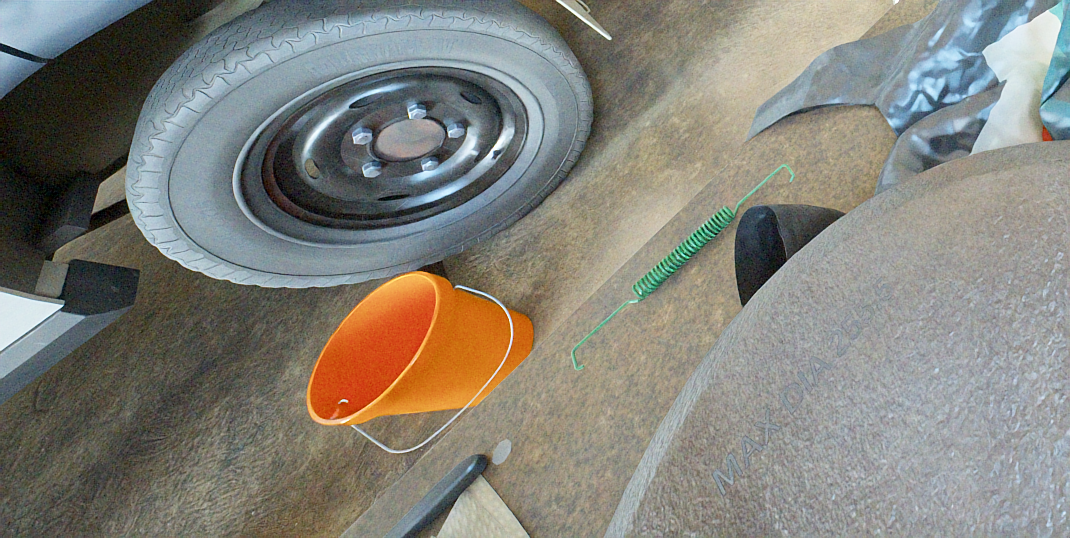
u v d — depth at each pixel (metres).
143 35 1.114
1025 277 0.159
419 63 1.208
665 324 0.345
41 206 1.077
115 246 1.897
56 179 1.114
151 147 0.984
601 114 1.710
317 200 1.232
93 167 1.141
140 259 1.827
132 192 0.998
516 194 1.479
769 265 0.334
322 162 1.197
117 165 1.351
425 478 0.324
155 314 1.663
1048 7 0.394
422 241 1.364
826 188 0.374
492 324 1.225
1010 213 0.171
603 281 1.365
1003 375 0.146
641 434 0.310
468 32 1.246
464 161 1.398
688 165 1.513
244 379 1.449
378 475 1.216
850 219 0.188
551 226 1.503
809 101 0.408
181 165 1.018
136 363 1.569
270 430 1.344
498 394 0.344
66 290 1.024
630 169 1.554
